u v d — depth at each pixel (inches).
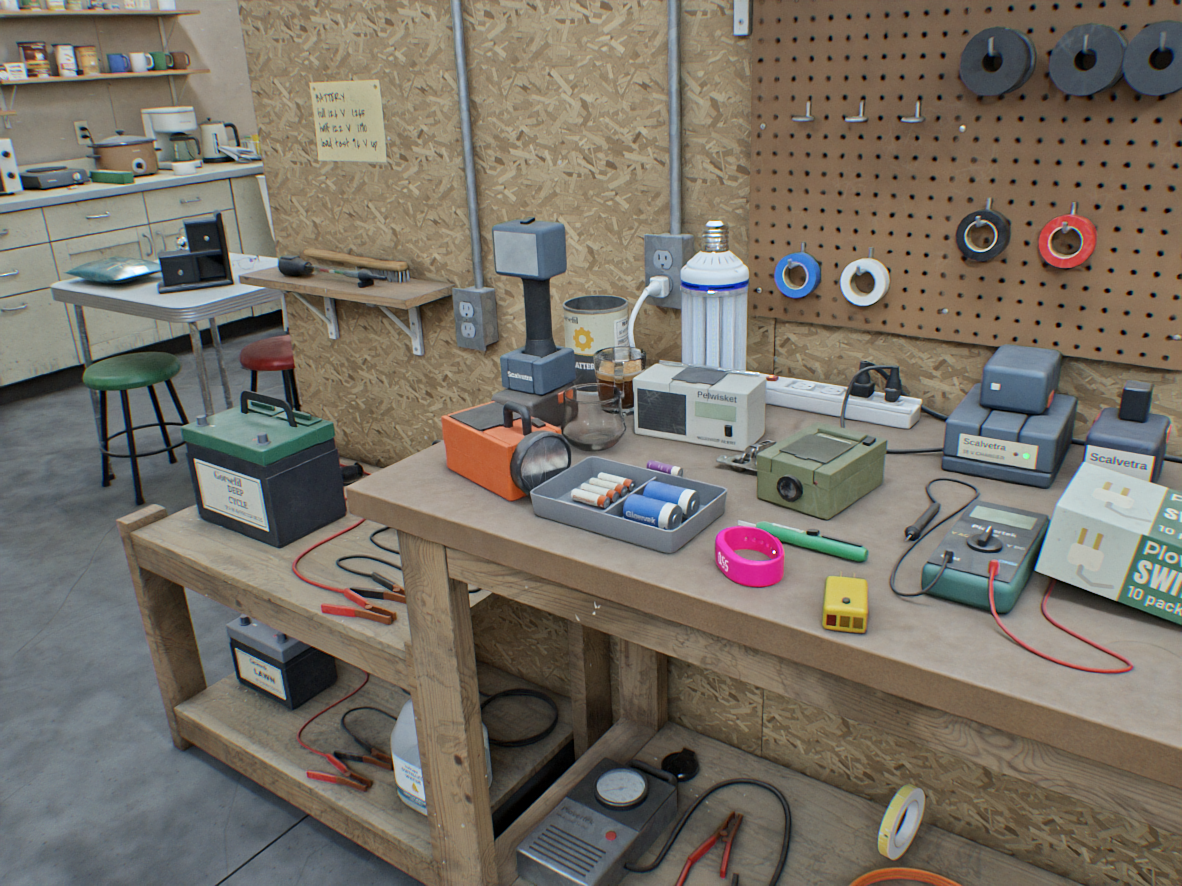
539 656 83.23
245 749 77.87
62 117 195.73
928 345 54.66
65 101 195.60
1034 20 45.50
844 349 57.69
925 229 51.66
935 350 54.52
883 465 46.76
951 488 46.55
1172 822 32.28
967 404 49.18
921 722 36.73
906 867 60.00
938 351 54.44
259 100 80.50
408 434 83.56
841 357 57.97
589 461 48.91
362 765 75.56
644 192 62.07
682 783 68.94
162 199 190.76
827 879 60.46
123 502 134.58
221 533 76.10
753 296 58.92
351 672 87.09
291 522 73.53
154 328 194.78
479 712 54.99
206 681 94.70
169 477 142.10
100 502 134.89
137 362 133.73
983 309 51.29
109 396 178.47
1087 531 35.48
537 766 75.01
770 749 71.50
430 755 57.01
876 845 62.84
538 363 53.75
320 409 89.70
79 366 186.80
